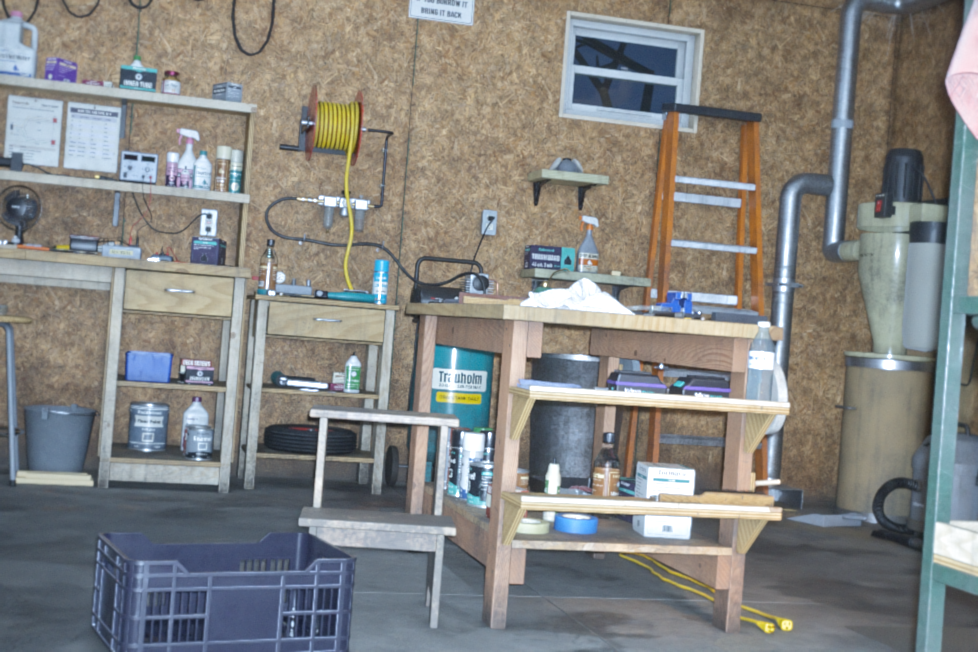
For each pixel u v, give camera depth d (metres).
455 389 5.777
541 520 3.566
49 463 5.461
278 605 2.866
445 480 4.282
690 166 6.534
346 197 5.771
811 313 6.713
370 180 6.133
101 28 5.823
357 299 5.698
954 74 1.842
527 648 3.165
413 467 4.347
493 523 3.387
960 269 1.937
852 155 6.757
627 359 4.516
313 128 5.742
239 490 5.507
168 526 4.493
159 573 2.747
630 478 3.957
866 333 6.793
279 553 3.210
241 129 5.981
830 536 5.499
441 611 3.497
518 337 3.347
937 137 6.421
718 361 3.582
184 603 3.112
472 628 3.329
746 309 6.390
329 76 6.078
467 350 5.788
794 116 6.672
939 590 1.937
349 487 5.869
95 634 2.989
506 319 3.424
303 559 3.227
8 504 4.703
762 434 3.437
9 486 5.135
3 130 5.727
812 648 3.404
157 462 5.337
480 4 6.253
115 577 2.819
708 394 3.314
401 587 3.769
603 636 3.353
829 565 4.749
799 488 6.711
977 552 1.834
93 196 5.825
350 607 2.942
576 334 6.398
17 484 5.203
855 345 6.778
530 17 6.315
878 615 3.905
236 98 5.775
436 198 6.213
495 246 6.289
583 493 4.072
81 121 5.803
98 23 5.819
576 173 6.144
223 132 5.962
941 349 1.949
